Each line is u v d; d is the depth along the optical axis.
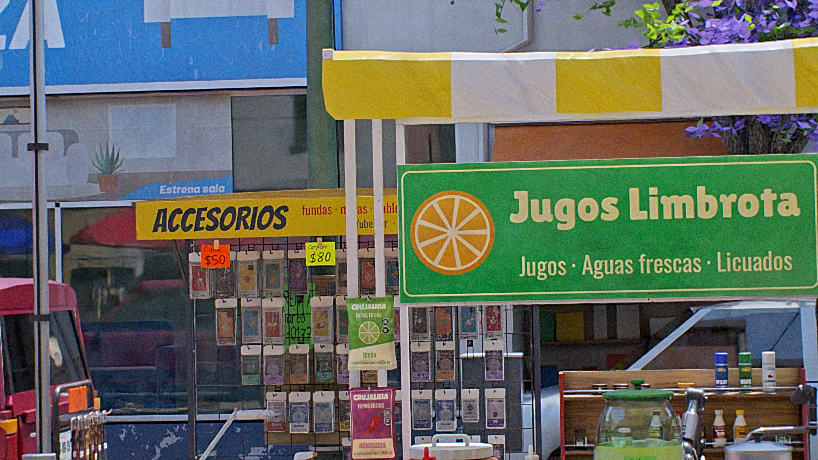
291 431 8.248
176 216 7.490
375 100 4.646
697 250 5.612
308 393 8.255
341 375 8.226
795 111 6.284
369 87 4.652
